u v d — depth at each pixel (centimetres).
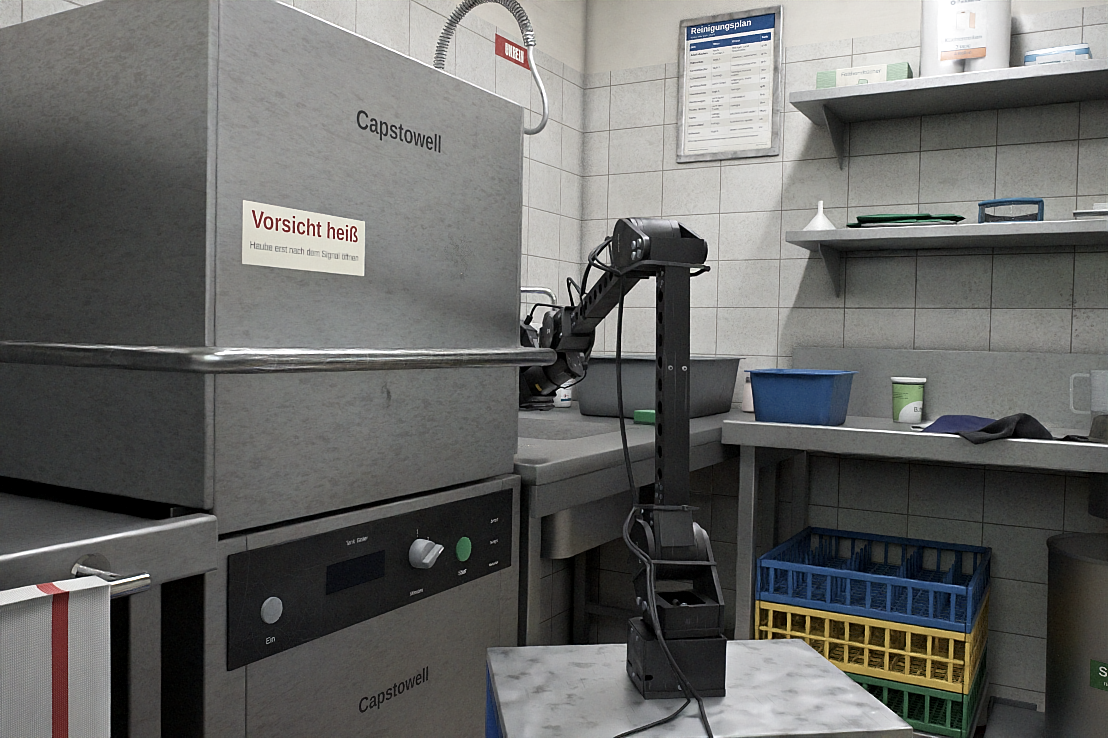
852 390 273.6
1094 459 189.7
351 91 116.4
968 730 212.5
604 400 251.3
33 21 113.2
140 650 94.9
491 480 147.7
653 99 306.5
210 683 100.1
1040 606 252.6
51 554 81.0
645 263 110.6
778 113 284.8
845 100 250.2
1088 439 194.4
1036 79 226.1
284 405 108.6
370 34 224.4
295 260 109.2
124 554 87.2
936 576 252.7
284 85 106.8
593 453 171.3
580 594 316.4
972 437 199.3
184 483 100.9
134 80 103.8
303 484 111.7
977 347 259.3
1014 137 253.5
